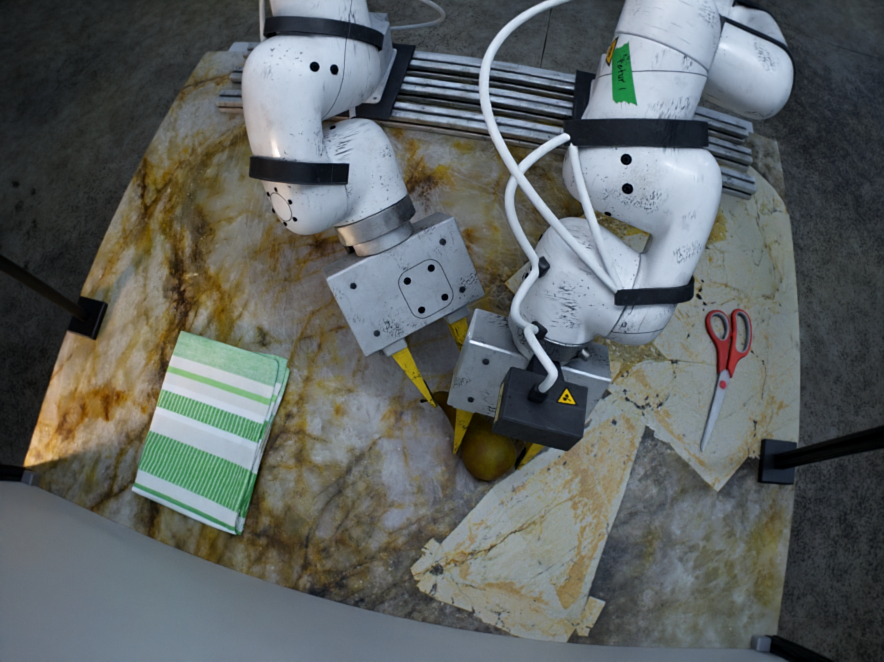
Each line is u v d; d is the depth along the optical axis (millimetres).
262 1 466
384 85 780
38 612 259
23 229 1567
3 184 1646
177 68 1823
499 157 777
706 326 677
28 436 1299
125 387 650
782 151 1679
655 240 387
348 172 421
